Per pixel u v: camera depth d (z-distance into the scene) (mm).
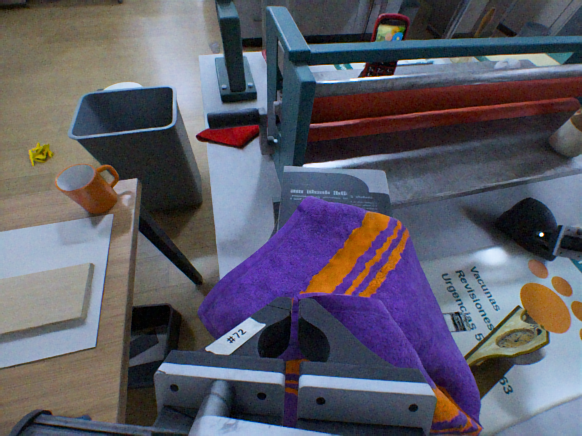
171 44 2537
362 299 157
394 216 492
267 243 211
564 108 528
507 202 529
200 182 1566
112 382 403
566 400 342
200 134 565
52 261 498
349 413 75
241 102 654
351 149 408
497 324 393
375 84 289
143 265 1308
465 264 445
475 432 154
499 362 361
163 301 1220
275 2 2307
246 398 76
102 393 394
